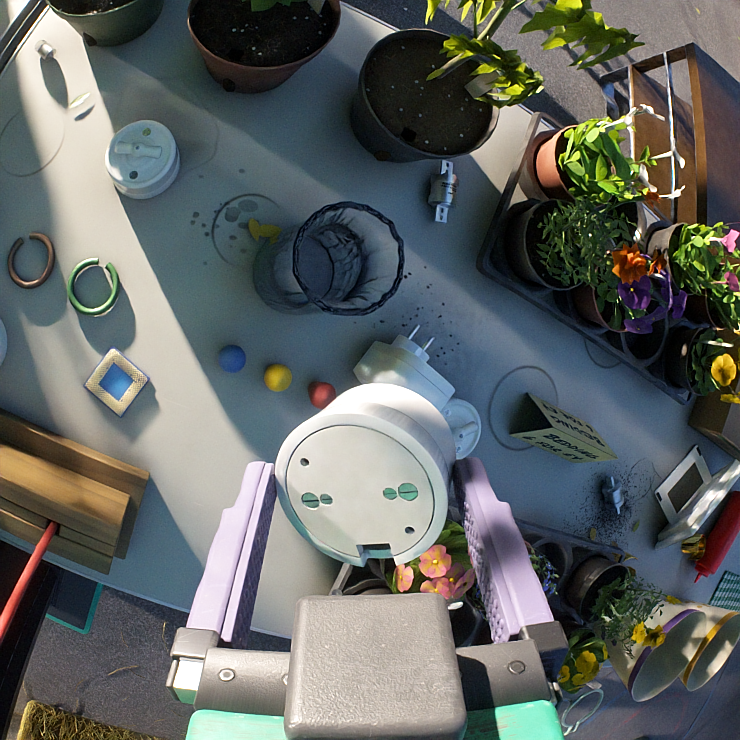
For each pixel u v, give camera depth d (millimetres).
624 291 449
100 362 440
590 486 640
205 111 429
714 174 977
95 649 1162
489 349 559
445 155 401
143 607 1188
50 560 451
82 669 1156
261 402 496
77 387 439
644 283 433
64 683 1143
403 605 98
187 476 485
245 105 439
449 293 534
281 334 490
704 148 961
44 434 418
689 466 700
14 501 347
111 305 431
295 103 453
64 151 393
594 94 1330
